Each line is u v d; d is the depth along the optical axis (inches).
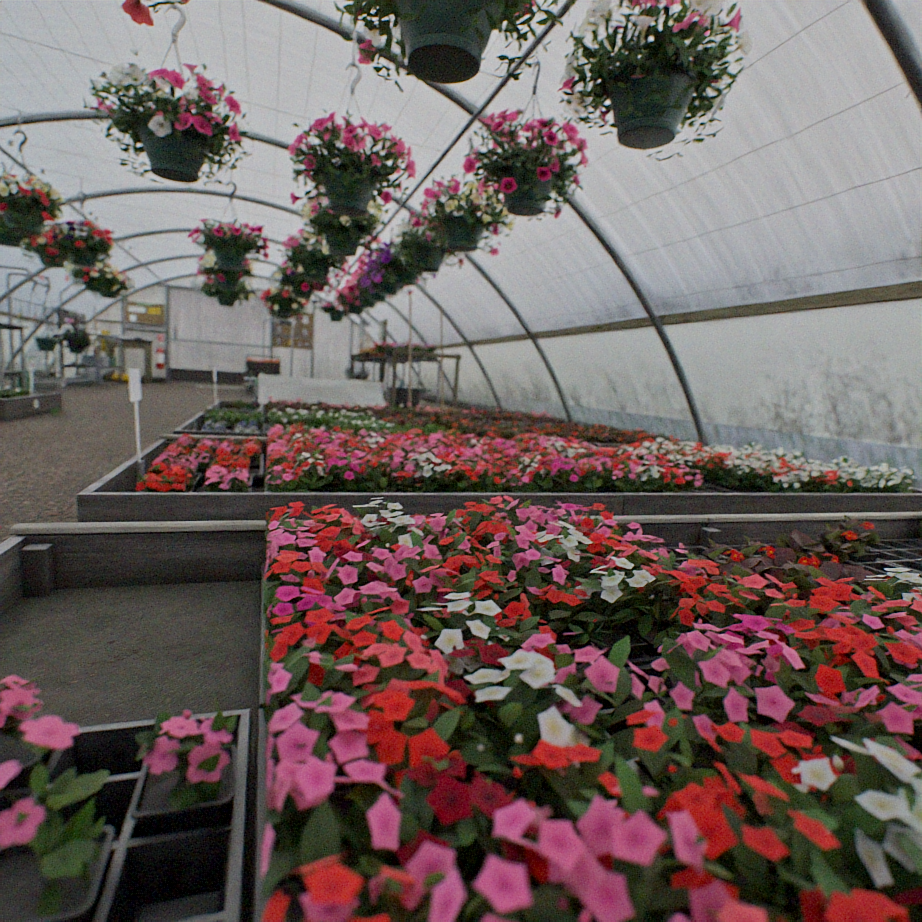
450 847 14.55
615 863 14.39
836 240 99.98
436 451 85.66
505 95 123.88
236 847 18.30
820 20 75.44
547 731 18.25
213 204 278.71
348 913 12.61
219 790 19.70
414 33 51.88
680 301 144.66
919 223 87.53
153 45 140.56
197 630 37.38
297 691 21.74
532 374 257.83
